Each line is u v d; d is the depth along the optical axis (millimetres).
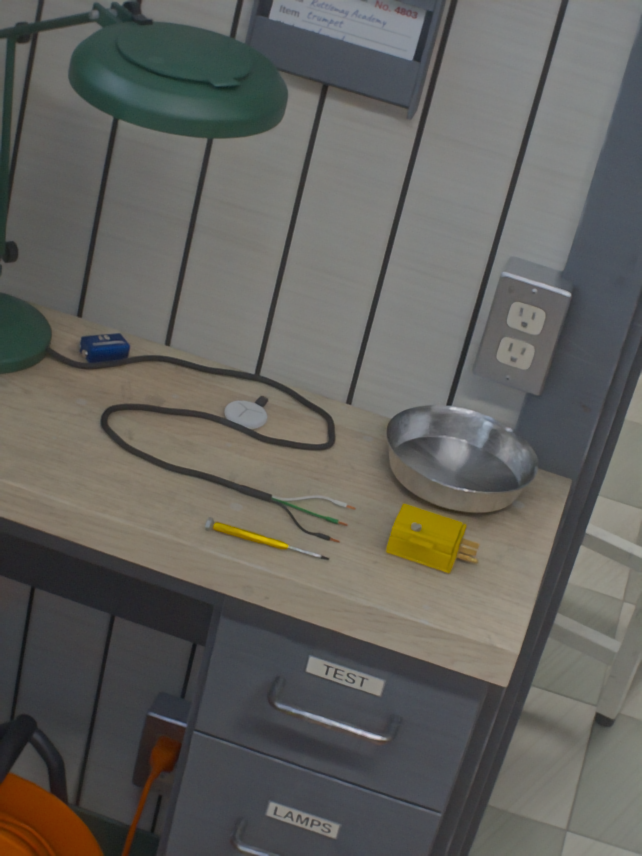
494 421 1948
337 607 1722
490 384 1958
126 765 2311
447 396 1977
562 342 1899
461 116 1836
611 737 2931
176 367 1984
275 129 1889
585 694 3010
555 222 1861
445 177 1869
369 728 1813
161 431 1876
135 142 1932
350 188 1898
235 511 1789
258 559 1733
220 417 1909
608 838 2731
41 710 2305
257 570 1725
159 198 1955
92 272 2013
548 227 1866
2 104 1949
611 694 2915
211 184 1933
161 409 1900
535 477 1954
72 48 1902
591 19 1760
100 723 2291
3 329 1909
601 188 1816
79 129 1941
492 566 1803
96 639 2233
